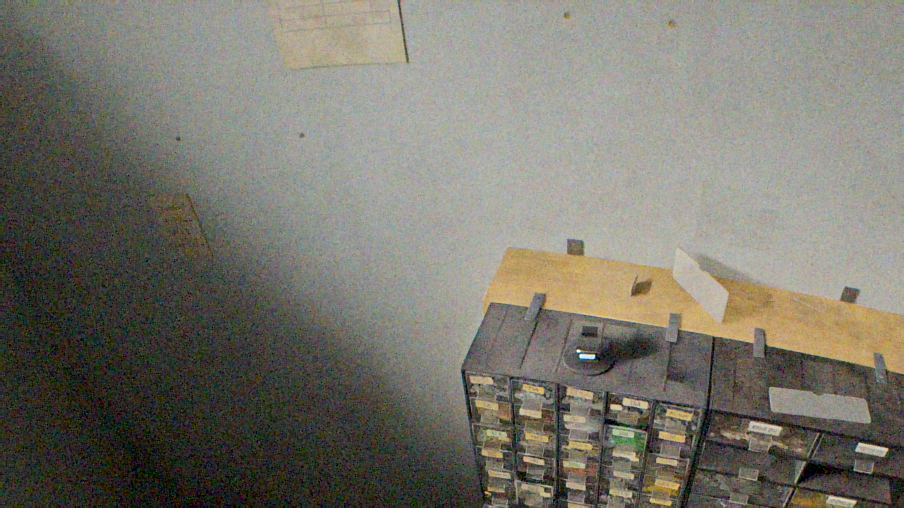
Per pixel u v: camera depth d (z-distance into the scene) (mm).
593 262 1020
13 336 1346
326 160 956
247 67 828
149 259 1194
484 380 883
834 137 777
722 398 851
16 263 1257
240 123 912
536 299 957
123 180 1030
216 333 1355
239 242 1126
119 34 784
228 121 911
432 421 1470
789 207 881
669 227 956
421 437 1528
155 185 1034
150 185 1035
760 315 955
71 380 1583
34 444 1487
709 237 955
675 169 874
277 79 842
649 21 707
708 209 916
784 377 878
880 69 685
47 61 821
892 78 690
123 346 1455
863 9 631
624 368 878
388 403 1447
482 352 891
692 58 736
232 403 1567
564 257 1026
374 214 1034
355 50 792
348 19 754
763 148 817
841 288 971
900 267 912
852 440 883
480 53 779
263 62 820
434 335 1247
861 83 707
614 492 1036
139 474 1954
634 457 952
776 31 682
